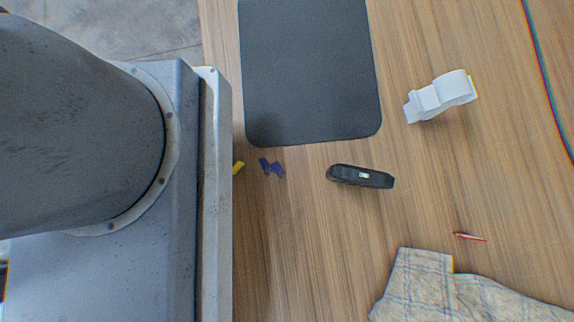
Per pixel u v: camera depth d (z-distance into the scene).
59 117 0.142
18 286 0.207
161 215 0.200
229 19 0.412
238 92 0.392
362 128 0.358
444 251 0.327
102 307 0.196
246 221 0.363
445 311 0.273
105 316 0.195
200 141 0.247
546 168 0.326
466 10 0.367
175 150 0.205
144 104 0.188
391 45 0.373
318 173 0.360
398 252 0.326
